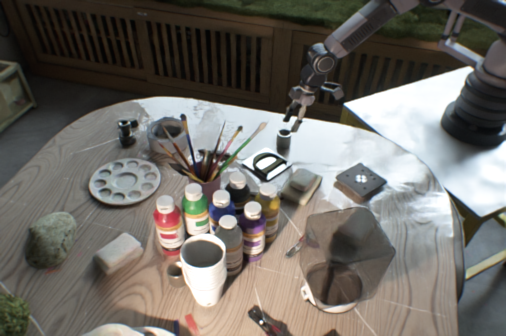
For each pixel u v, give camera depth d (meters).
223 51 2.265
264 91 2.377
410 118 1.398
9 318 0.767
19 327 0.770
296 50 2.144
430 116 1.409
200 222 0.893
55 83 2.708
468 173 1.216
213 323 0.815
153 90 2.595
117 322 0.811
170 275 0.837
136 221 0.988
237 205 0.903
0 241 0.937
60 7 2.362
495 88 1.195
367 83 2.294
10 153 2.226
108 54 2.514
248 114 1.298
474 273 1.540
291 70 2.235
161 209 0.814
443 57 1.970
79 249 0.928
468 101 1.260
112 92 2.654
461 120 1.322
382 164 1.153
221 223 0.787
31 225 0.971
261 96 2.407
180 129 1.198
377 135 1.242
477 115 1.261
